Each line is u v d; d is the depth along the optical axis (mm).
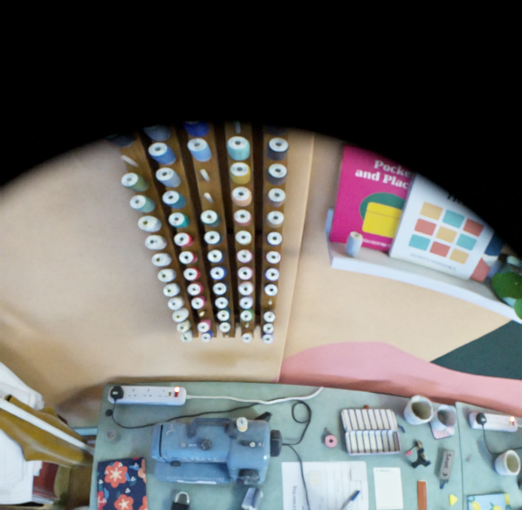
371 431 1144
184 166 306
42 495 1481
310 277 669
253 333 816
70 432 1211
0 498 1017
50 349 956
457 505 1110
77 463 1313
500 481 1097
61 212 398
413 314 725
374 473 1146
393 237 435
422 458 1042
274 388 1196
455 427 1130
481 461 1111
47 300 687
